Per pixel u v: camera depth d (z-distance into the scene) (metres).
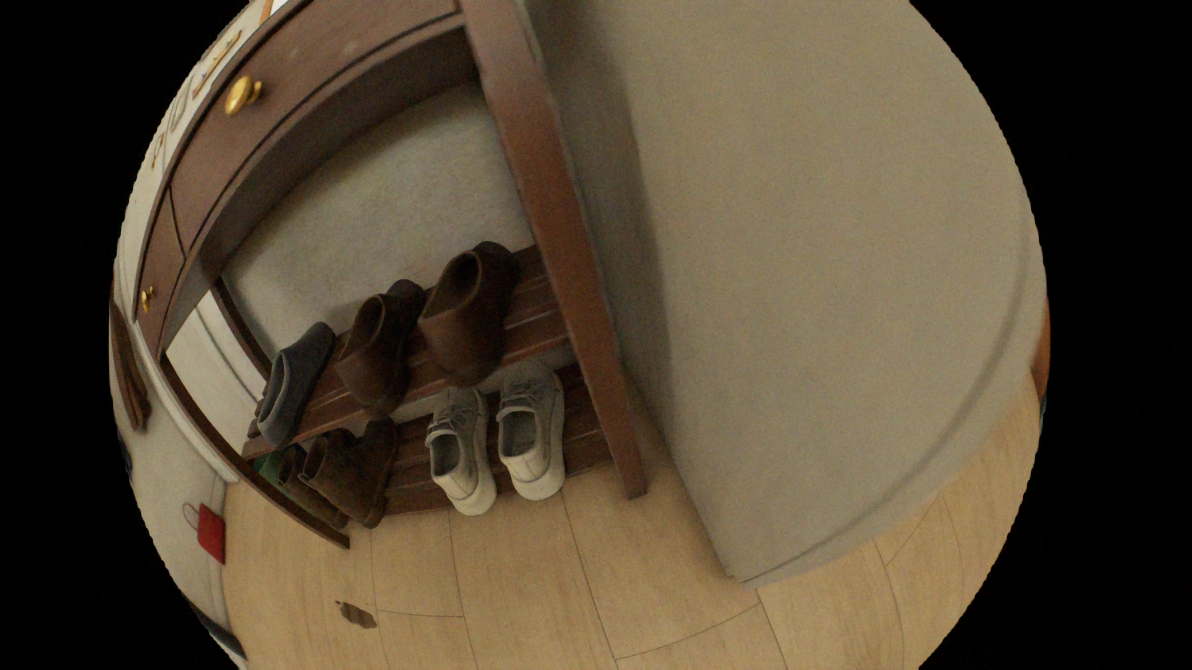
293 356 0.356
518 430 0.532
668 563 0.425
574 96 0.319
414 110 0.361
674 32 0.102
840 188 0.074
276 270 0.416
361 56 0.098
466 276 0.457
